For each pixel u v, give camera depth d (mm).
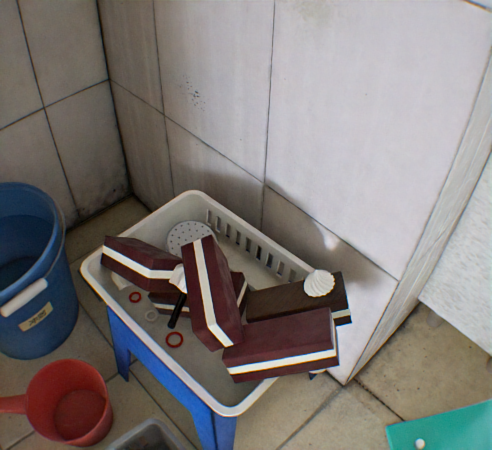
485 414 671
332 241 557
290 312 477
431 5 292
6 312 569
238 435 678
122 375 738
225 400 486
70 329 794
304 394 731
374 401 718
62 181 901
